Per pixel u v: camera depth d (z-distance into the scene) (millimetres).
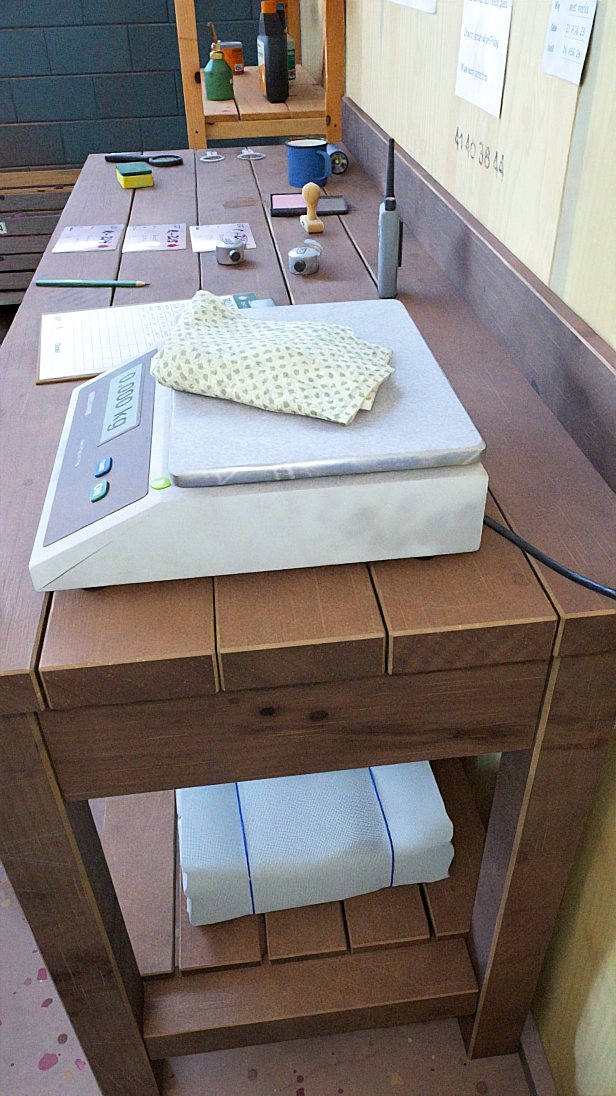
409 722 737
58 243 1401
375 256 1315
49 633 612
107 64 3980
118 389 782
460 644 618
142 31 3918
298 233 1426
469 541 644
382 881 1130
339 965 1103
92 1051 1024
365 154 1759
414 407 644
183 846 1083
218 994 1076
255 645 597
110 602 639
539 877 907
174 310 1127
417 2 1325
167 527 601
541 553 651
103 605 636
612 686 729
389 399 656
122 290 1212
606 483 761
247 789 1180
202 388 652
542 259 917
